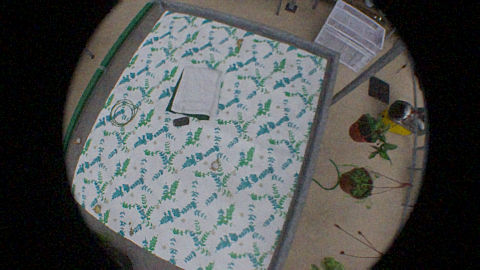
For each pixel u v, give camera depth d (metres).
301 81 0.806
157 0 0.807
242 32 0.858
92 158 0.665
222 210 0.652
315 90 0.799
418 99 1.686
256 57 0.824
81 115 0.703
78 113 0.677
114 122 0.706
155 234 0.614
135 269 0.570
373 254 1.263
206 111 0.727
